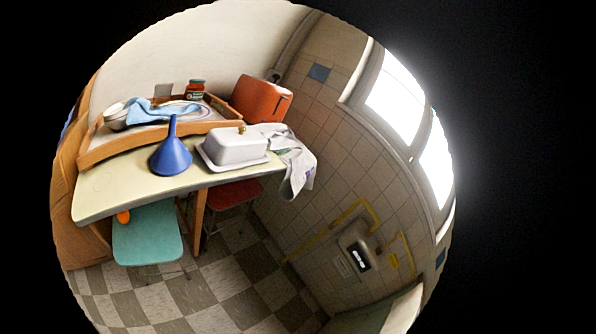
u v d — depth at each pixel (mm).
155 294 616
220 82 570
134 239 405
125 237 389
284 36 383
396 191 411
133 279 599
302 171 497
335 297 768
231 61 479
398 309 213
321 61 447
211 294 765
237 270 925
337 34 212
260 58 516
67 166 111
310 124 687
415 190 308
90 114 197
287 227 1019
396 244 425
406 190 362
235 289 836
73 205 114
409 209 356
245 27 284
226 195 682
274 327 716
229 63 486
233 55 448
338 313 736
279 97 448
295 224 956
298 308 849
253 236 1129
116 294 452
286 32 350
